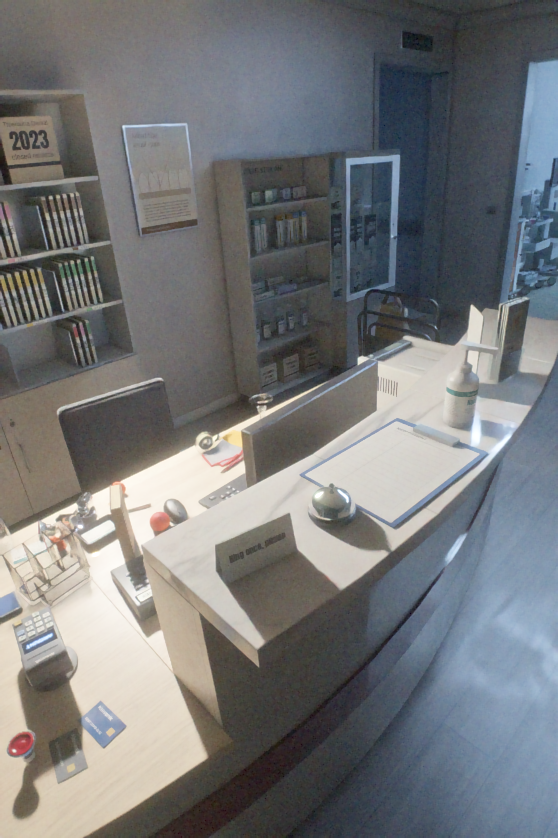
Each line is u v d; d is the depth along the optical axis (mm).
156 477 1666
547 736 1540
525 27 3882
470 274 5043
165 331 3215
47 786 835
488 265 4873
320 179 3484
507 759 1491
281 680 978
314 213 3636
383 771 1490
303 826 1373
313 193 3574
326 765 1272
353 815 1390
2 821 786
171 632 915
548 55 3836
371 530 842
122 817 796
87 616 1166
